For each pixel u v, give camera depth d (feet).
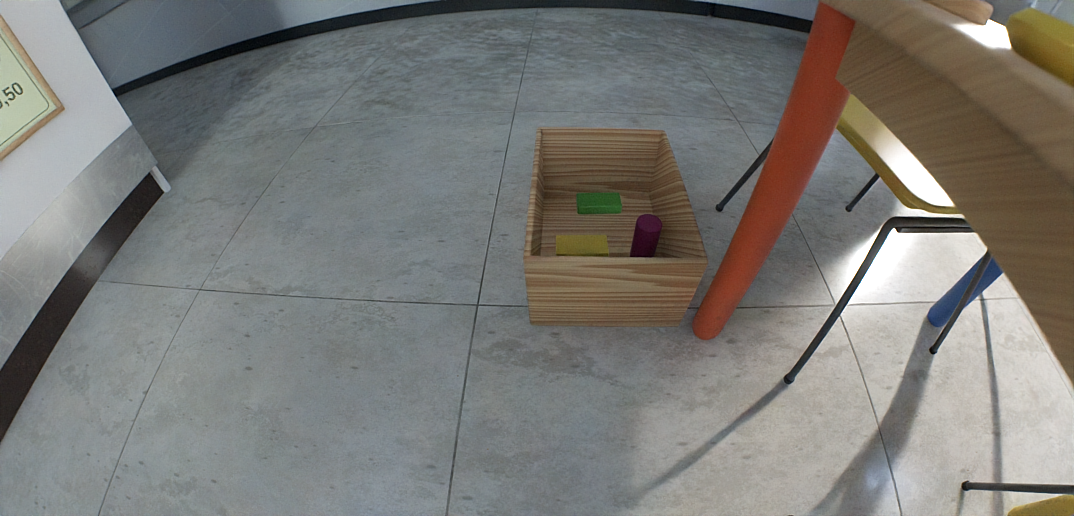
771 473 1.325
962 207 0.426
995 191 0.359
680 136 2.898
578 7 5.541
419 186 2.582
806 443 1.384
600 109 3.188
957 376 1.449
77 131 1.777
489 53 4.202
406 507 1.317
